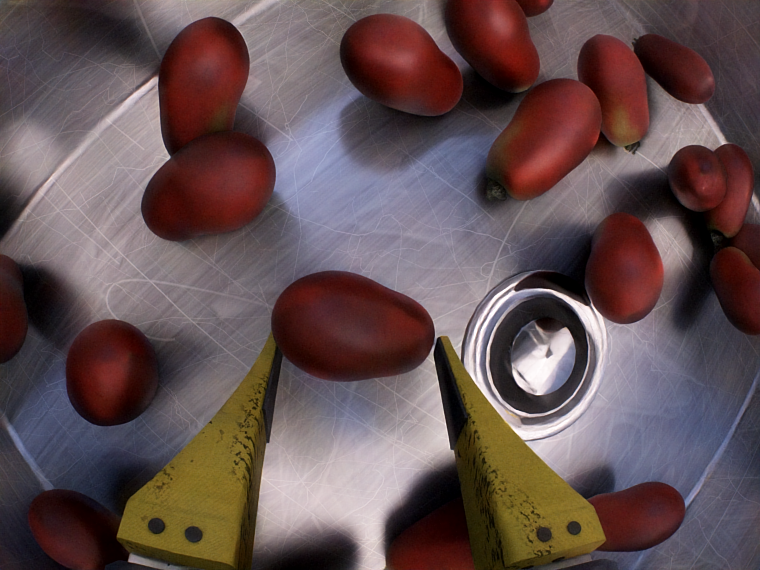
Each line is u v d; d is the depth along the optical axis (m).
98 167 0.171
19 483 0.132
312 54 0.191
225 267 0.177
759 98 0.173
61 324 0.162
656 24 0.212
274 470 0.171
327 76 0.190
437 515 0.156
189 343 0.171
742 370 0.215
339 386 0.179
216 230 0.144
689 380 0.205
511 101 0.203
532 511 0.091
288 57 0.189
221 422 0.108
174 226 0.145
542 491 0.097
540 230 0.197
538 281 0.193
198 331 0.173
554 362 0.189
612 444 0.194
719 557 0.138
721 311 0.214
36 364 0.157
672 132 0.221
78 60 0.125
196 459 0.094
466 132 0.197
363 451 0.177
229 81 0.142
